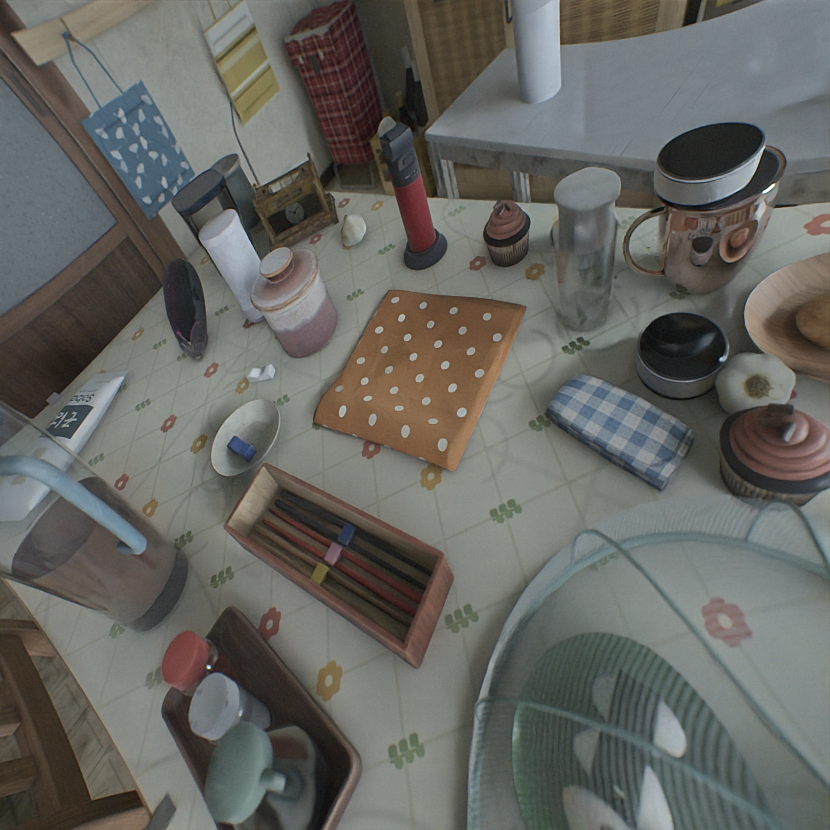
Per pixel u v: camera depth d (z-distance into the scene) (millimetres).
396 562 454
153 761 437
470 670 385
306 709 409
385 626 418
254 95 2172
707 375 425
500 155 1007
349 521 492
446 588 418
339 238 847
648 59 954
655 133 817
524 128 981
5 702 695
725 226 444
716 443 418
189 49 1963
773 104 748
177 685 385
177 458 662
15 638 789
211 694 365
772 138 710
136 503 640
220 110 2107
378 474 526
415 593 423
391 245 776
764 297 466
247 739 311
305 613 464
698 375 427
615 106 907
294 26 2211
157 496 633
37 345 1770
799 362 427
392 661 410
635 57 977
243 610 490
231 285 745
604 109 915
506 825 326
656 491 413
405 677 399
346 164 2748
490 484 471
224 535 555
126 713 473
